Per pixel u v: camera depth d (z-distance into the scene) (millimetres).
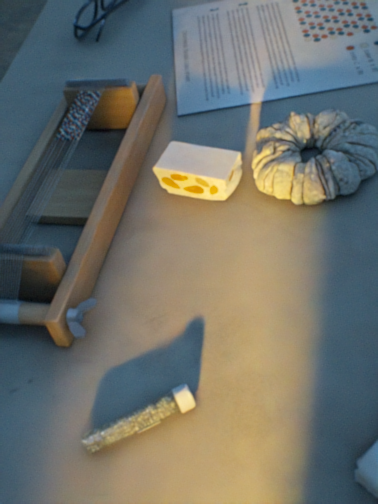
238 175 563
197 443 414
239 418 421
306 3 759
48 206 578
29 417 449
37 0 2636
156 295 503
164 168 561
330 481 384
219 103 655
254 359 449
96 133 661
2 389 469
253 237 526
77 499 403
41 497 408
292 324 463
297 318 466
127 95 620
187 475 401
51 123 632
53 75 754
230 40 733
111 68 742
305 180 529
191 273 512
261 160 557
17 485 417
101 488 405
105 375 462
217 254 521
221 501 387
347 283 479
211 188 554
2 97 740
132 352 471
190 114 654
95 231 519
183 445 415
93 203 571
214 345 462
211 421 423
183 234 543
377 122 596
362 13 723
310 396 423
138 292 508
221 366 450
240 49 717
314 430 407
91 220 527
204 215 553
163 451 415
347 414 410
